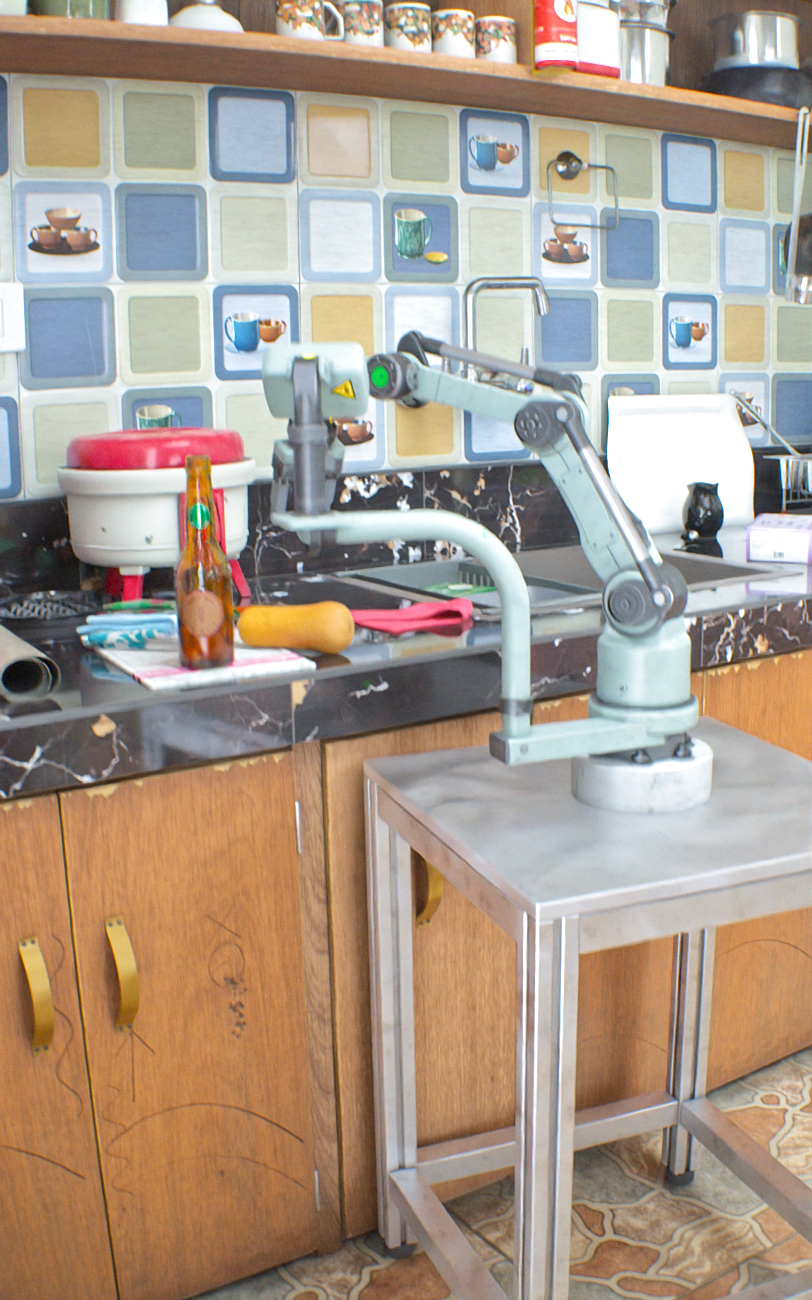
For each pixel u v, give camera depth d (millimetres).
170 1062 1468
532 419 1335
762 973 2007
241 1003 1506
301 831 1521
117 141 1890
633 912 1154
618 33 2052
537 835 1278
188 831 1433
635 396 2493
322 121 2064
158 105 1914
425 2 2122
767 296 2663
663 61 2180
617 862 1205
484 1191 1783
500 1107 1755
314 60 1814
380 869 1516
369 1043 1616
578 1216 1720
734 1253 1624
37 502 1911
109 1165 1446
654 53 2162
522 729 1285
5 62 1713
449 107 2183
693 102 2148
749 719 1886
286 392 1226
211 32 1681
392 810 1450
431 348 1481
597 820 1315
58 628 1718
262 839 1485
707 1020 1729
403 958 1549
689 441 2580
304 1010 1555
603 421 2477
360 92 2060
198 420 2044
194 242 1987
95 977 1400
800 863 1208
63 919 1369
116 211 1910
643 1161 1842
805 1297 1343
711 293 2577
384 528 1217
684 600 1349
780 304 2683
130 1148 1457
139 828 1401
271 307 2077
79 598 1872
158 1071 1461
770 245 2642
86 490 1737
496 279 2208
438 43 1907
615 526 1332
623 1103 1745
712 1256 1620
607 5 2046
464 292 2197
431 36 1917
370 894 1547
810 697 1953
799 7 2586
